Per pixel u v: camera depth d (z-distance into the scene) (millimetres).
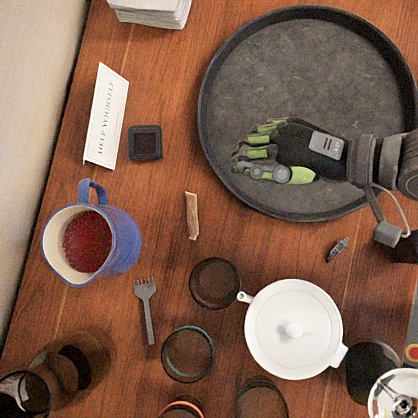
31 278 775
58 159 791
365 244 748
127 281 765
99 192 707
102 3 813
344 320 739
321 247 752
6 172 688
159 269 764
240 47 787
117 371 753
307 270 750
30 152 745
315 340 608
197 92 788
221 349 746
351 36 777
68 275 610
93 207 605
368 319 737
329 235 753
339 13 764
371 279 743
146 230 771
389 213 751
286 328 599
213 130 776
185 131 783
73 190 785
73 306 767
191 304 756
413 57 772
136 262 767
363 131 761
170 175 778
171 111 788
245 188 764
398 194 753
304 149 568
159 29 802
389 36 778
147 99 792
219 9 799
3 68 628
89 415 749
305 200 756
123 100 787
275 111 773
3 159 673
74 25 805
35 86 718
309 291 616
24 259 805
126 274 766
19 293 774
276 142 575
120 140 788
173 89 791
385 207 752
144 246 769
